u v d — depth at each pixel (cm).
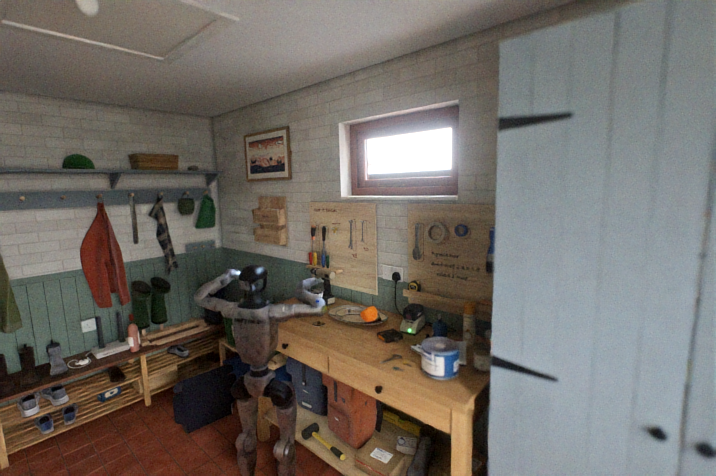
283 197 278.3
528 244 105.2
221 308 174.4
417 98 190.1
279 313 166.7
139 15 139.9
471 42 167.4
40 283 255.8
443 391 134.6
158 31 154.3
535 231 103.5
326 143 240.5
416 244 196.4
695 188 79.8
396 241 211.3
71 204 264.3
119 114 284.3
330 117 235.0
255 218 296.9
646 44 82.3
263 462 218.9
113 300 290.6
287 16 145.4
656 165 83.8
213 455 225.9
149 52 177.3
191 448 232.5
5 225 240.3
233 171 326.0
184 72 210.7
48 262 258.4
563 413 104.5
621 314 92.0
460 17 150.6
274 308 167.9
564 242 98.8
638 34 83.1
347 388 190.4
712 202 78.3
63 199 260.6
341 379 174.3
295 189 268.9
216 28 150.8
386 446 192.1
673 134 81.2
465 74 171.2
